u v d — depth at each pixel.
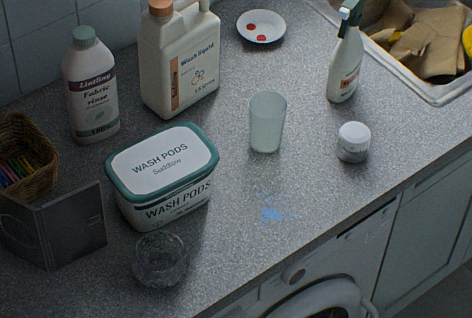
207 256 1.565
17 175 1.660
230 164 1.703
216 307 1.519
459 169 1.968
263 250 1.576
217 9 1.996
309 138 1.751
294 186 1.672
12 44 1.704
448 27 2.193
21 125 1.669
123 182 1.521
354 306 1.953
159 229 1.600
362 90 1.842
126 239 1.583
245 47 1.917
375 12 2.211
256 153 1.722
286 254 1.572
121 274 1.535
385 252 2.008
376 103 1.819
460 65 2.127
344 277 1.960
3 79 1.747
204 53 1.713
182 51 1.658
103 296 1.505
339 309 1.963
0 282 1.516
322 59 1.899
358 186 1.676
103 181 1.667
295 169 1.699
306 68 1.880
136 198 1.497
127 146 1.572
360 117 1.792
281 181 1.679
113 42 1.883
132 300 1.502
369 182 1.683
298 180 1.682
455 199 2.105
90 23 1.803
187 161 1.555
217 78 1.800
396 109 1.810
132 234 1.591
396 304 2.313
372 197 1.660
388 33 2.124
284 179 1.682
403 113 1.803
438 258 2.319
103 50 1.588
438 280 2.423
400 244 2.031
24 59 1.749
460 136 1.766
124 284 1.522
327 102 1.817
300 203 1.646
